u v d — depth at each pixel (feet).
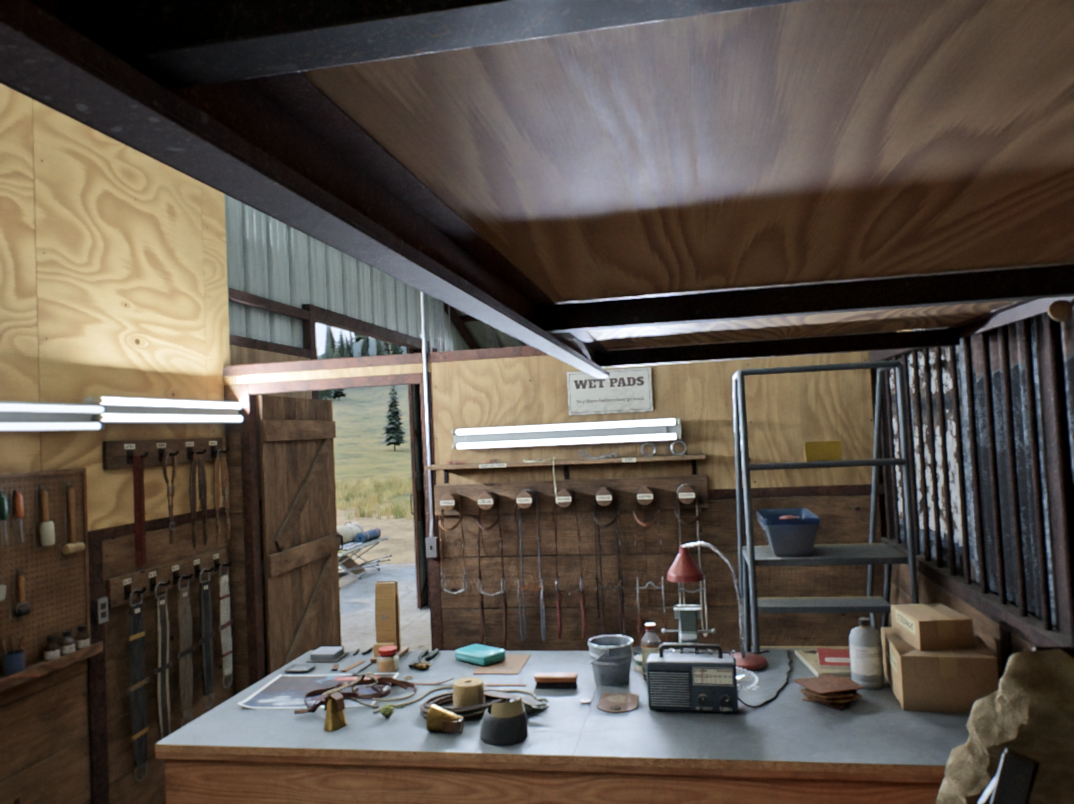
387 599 10.374
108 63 1.338
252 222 17.497
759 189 3.279
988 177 3.265
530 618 14.437
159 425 13.725
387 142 2.557
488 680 9.289
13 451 10.733
